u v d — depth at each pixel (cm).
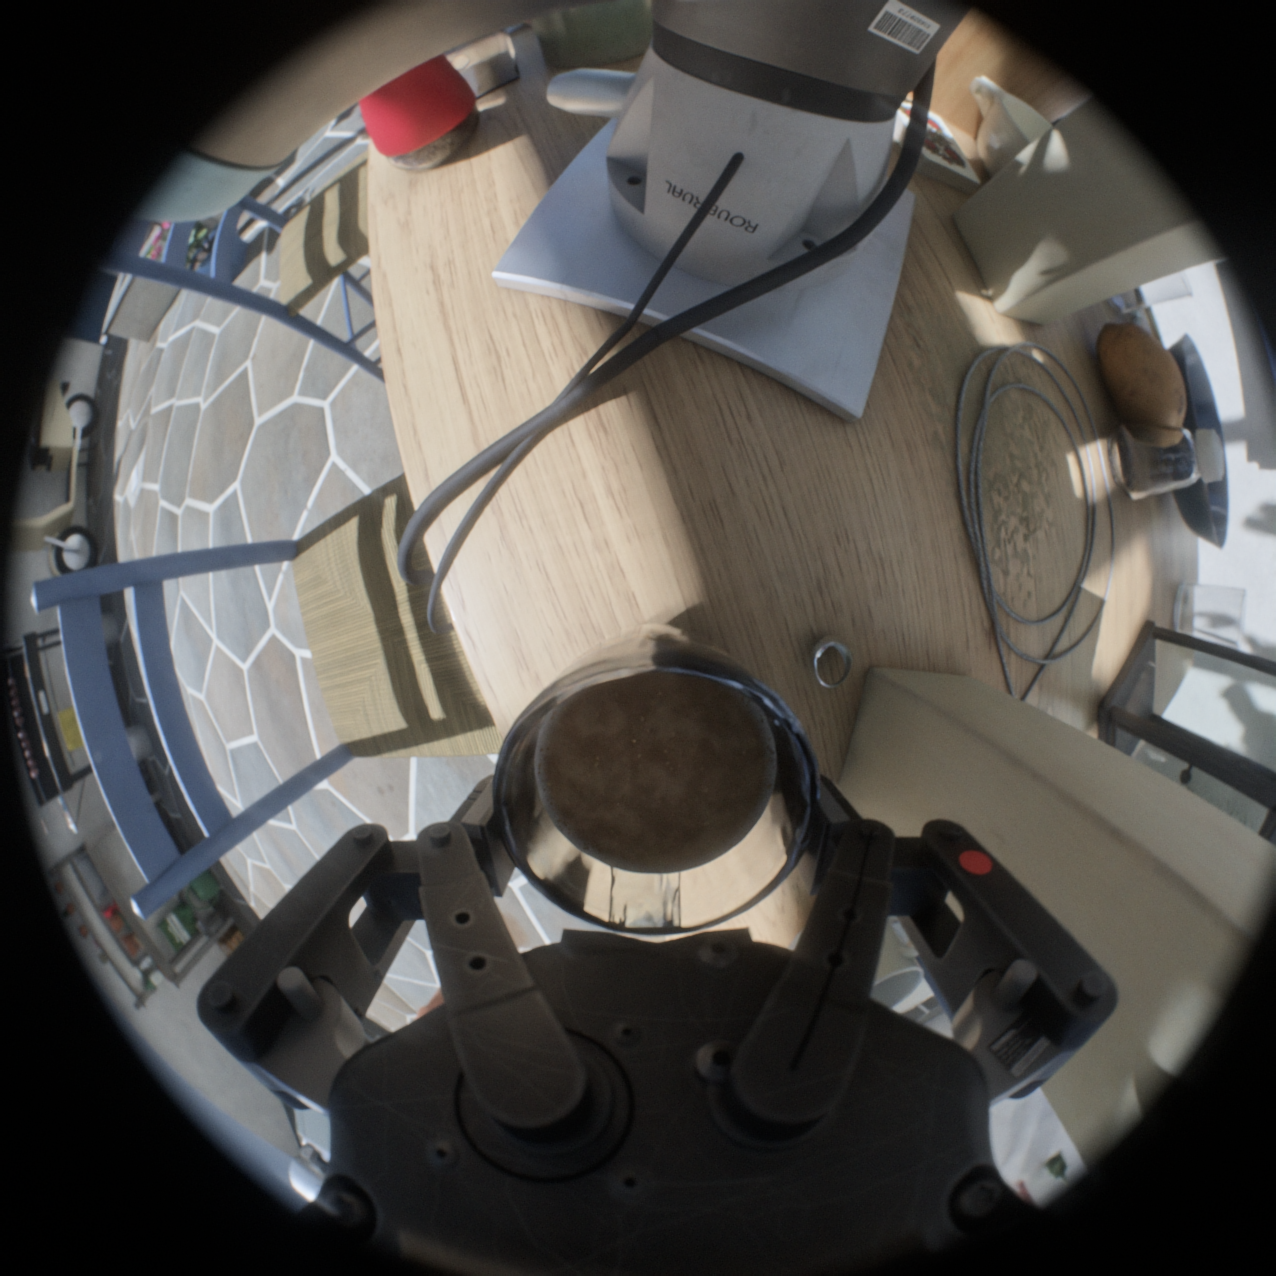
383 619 45.8
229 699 91.2
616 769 10.2
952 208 12.0
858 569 16.3
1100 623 17.8
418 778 98.4
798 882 19.6
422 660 46.6
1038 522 16.2
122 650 81.4
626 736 10.1
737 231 9.5
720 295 11.1
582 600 16.1
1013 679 17.9
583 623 16.3
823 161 6.2
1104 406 14.6
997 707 12.2
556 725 9.9
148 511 70.9
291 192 48.4
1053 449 15.3
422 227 11.8
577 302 13.4
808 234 10.3
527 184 11.8
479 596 15.9
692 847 10.8
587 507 15.4
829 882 5.2
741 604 16.4
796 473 15.5
